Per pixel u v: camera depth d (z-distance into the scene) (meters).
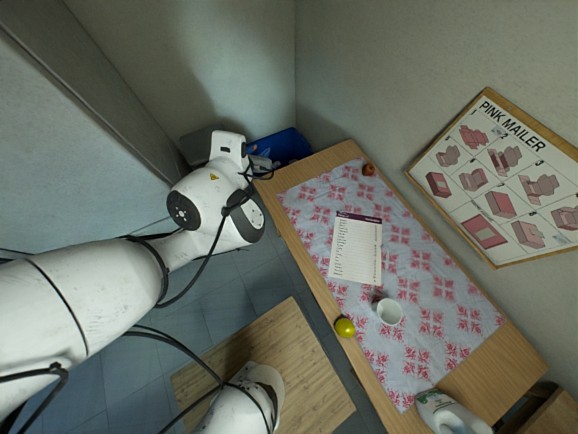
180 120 1.223
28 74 0.391
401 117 0.769
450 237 0.816
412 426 0.596
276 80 1.320
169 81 1.036
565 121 0.421
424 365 0.658
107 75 0.747
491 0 0.437
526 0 0.397
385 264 0.793
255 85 1.277
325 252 0.809
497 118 0.505
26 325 0.137
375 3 0.663
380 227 0.859
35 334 0.139
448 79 0.575
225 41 1.015
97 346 0.177
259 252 1.568
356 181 0.957
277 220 0.865
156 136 0.981
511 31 0.432
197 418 0.568
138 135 0.754
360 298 0.740
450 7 0.502
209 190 0.320
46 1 0.570
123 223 0.831
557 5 0.369
